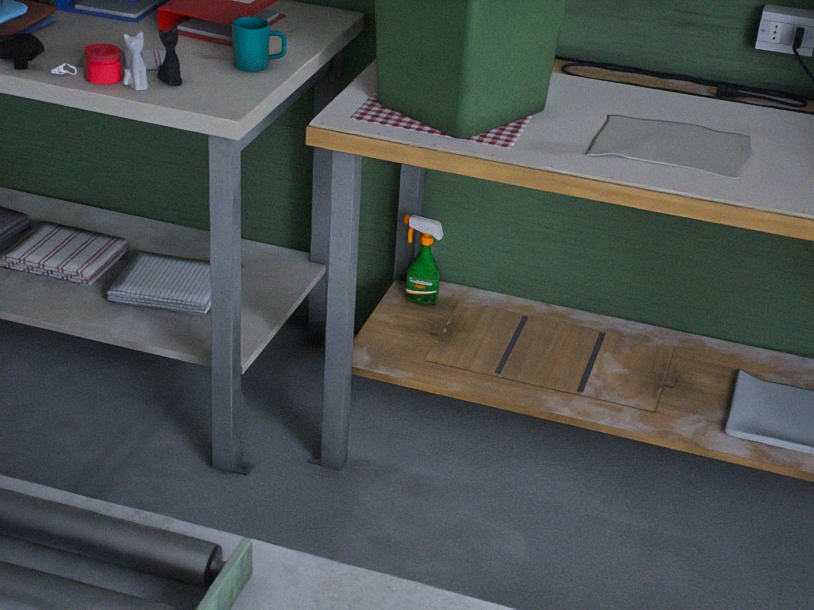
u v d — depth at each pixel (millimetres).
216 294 2929
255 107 2722
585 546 3018
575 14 3119
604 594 2888
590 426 3002
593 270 3412
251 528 2994
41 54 2880
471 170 2661
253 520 3018
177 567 1540
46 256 3391
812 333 3314
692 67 3096
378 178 3474
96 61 2747
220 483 3123
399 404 3445
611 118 2845
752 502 3198
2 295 3291
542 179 2624
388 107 2809
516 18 2644
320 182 3420
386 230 3539
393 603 1574
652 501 3174
